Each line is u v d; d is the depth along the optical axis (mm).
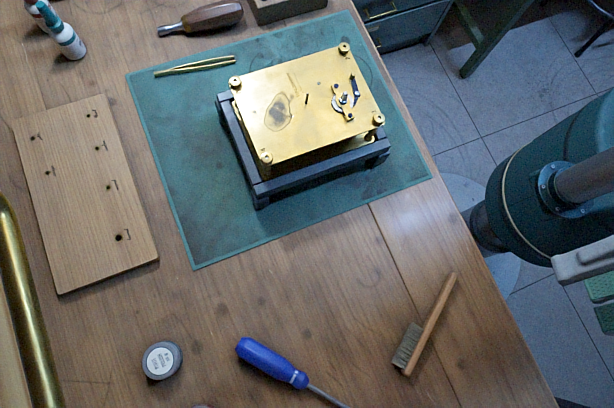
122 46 593
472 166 1587
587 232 688
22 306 154
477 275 548
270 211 545
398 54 1693
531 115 1670
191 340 497
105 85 575
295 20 629
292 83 482
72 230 503
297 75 485
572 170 542
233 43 607
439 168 1573
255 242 533
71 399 470
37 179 516
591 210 586
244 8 627
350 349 509
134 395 476
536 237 802
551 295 1479
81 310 495
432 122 1623
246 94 473
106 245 502
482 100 1669
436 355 516
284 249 535
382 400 497
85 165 526
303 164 509
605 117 622
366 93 486
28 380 149
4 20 588
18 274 158
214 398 482
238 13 586
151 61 590
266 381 492
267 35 616
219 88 586
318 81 485
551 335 1441
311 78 485
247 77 479
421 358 514
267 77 481
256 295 517
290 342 506
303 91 480
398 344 516
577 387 1401
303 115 472
